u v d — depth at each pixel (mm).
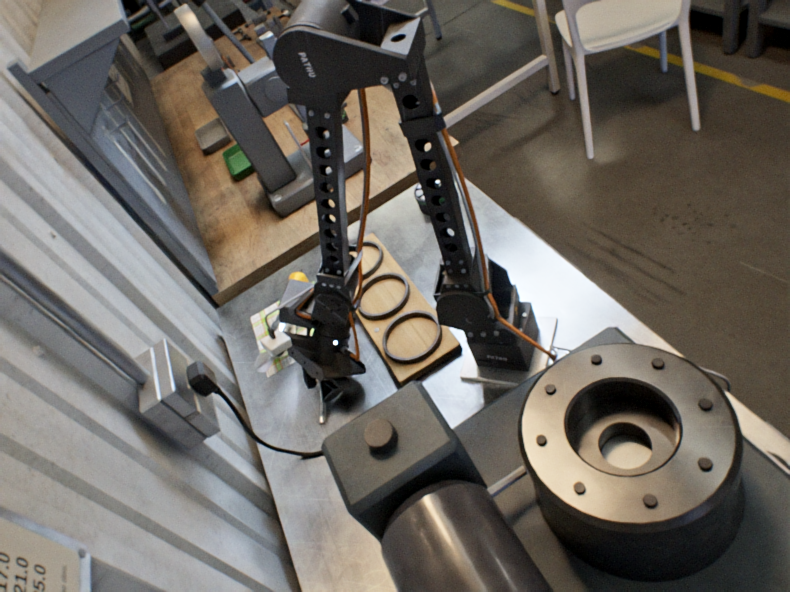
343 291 842
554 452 529
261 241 1390
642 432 561
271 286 1259
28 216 769
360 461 582
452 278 777
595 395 571
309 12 547
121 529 555
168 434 719
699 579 523
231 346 1177
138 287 937
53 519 447
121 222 1122
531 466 529
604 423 571
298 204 1412
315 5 556
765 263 1861
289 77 568
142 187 1182
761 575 509
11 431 483
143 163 1335
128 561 501
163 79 2508
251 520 842
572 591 554
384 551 546
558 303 942
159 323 974
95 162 1059
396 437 579
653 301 1922
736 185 2111
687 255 1991
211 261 1414
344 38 531
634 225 2166
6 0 1290
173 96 2315
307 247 1347
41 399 559
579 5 2079
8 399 515
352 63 542
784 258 1848
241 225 1473
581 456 558
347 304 856
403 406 606
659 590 529
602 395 574
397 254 1172
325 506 858
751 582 508
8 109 935
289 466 929
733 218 2021
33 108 983
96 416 618
